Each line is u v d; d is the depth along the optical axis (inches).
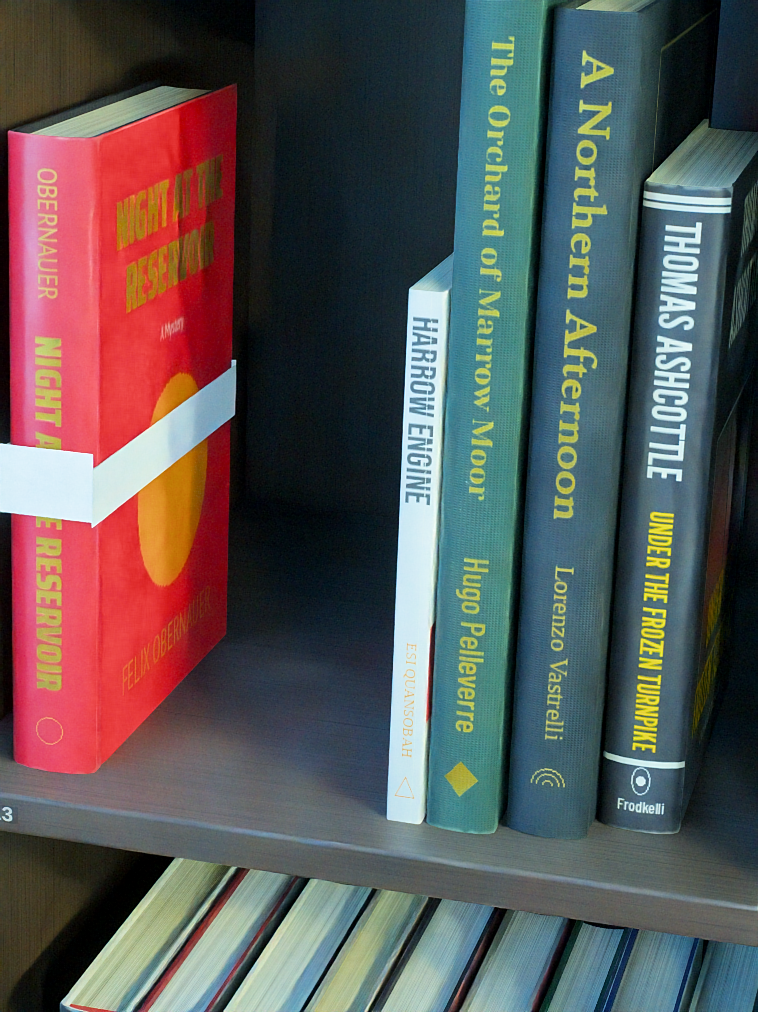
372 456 48.55
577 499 33.14
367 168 46.87
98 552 35.31
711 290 32.55
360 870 34.29
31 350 34.37
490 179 31.92
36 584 35.41
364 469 48.67
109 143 33.86
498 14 31.27
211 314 39.19
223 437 40.57
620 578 34.08
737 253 33.88
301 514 48.70
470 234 32.23
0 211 35.65
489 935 41.13
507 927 41.65
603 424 32.81
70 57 37.62
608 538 33.47
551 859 34.05
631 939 40.90
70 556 35.15
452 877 33.94
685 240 32.36
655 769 34.67
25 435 34.80
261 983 39.46
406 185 46.76
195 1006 38.43
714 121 44.90
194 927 40.79
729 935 33.10
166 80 42.02
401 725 34.61
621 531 33.92
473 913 41.85
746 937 33.04
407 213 46.92
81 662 35.67
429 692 34.56
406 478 33.51
